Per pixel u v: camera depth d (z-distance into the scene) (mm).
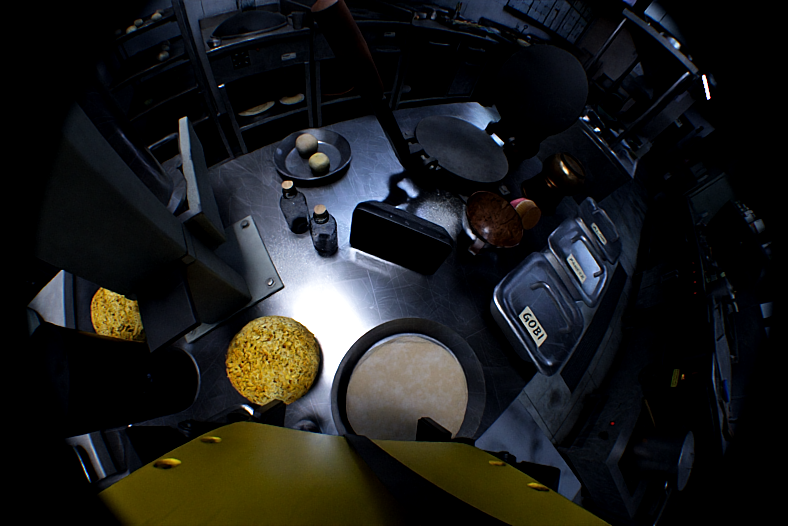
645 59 807
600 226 468
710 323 649
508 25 1856
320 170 383
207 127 1153
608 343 1489
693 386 589
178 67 721
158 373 164
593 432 929
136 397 124
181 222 154
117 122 73
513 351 359
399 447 64
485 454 61
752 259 840
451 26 1200
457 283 381
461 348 328
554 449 352
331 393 261
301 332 245
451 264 391
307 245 347
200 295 199
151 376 152
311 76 1338
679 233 1608
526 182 518
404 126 509
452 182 467
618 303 1693
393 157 457
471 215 401
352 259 356
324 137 427
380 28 976
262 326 225
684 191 2076
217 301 231
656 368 914
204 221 174
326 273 339
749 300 736
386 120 257
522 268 341
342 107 1756
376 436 259
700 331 731
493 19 1716
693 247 1231
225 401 240
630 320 1669
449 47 1326
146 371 147
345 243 363
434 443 74
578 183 400
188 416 215
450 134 447
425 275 373
